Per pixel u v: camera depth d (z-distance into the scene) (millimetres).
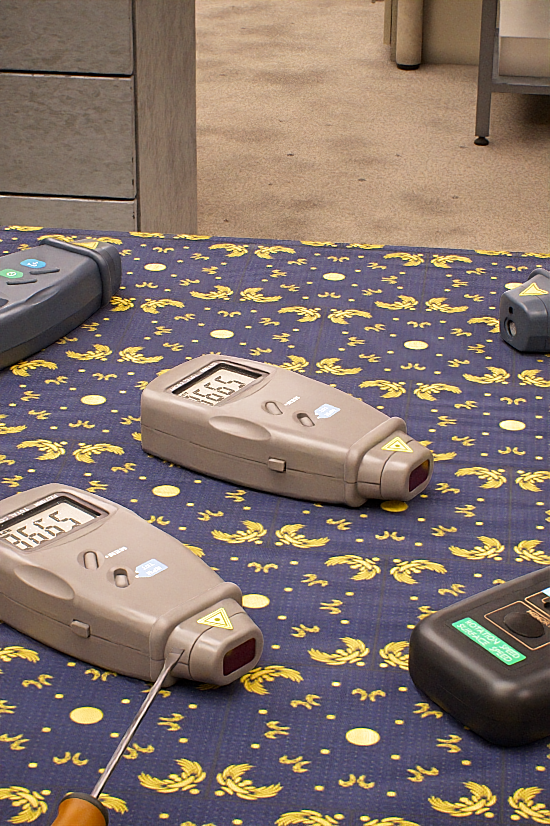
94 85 2266
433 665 800
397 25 4687
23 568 843
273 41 4928
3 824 742
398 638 860
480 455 1016
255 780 768
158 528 945
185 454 991
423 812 751
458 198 3918
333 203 3886
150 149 2391
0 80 2277
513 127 4327
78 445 1022
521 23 4251
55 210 2340
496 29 4524
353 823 744
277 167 4075
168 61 2482
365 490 952
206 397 1004
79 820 701
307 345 1137
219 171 4050
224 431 971
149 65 2349
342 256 1262
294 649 851
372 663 842
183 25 2581
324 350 1131
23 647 851
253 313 1178
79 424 1044
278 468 961
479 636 804
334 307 1187
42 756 781
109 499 970
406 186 3978
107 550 852
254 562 917
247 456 969
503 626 810
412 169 4071
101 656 829
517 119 4378
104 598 821
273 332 1153
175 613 811
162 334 1149
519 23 4251
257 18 5123
